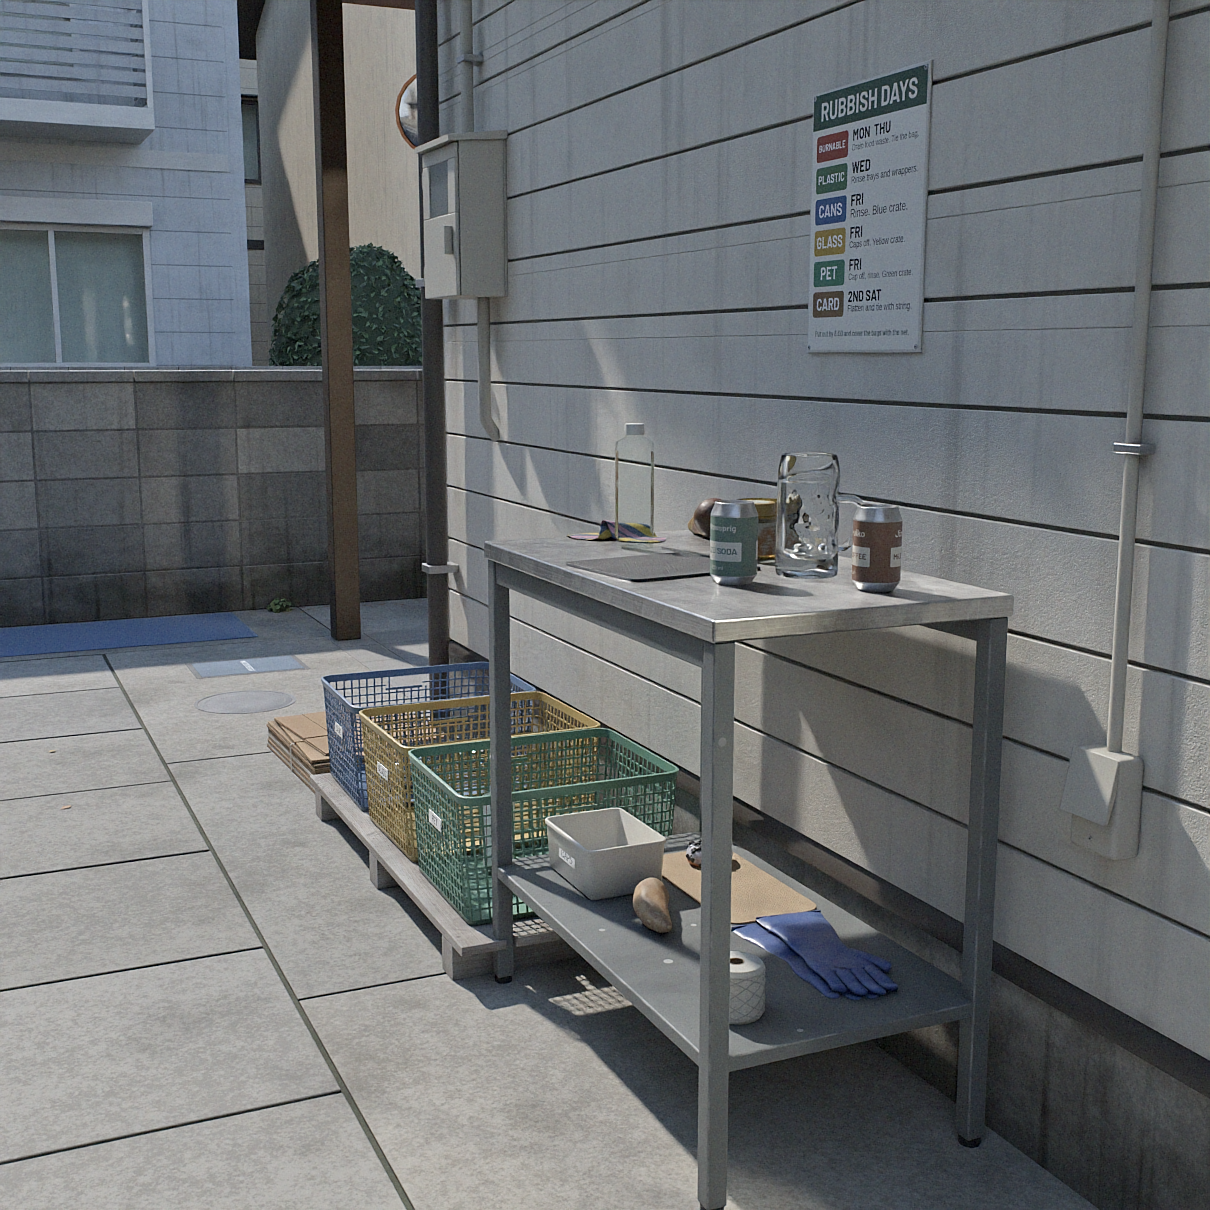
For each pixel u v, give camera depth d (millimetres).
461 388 4048
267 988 2607
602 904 2406
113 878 3153
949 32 2039
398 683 5008
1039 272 1906
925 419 2148
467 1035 2426
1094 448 1837
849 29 2255
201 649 5581
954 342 2075
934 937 2229
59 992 2592
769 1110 2188
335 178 5466
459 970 2638
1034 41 1886
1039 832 1982
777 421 2528
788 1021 1986
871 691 2331
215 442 6264
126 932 2860
